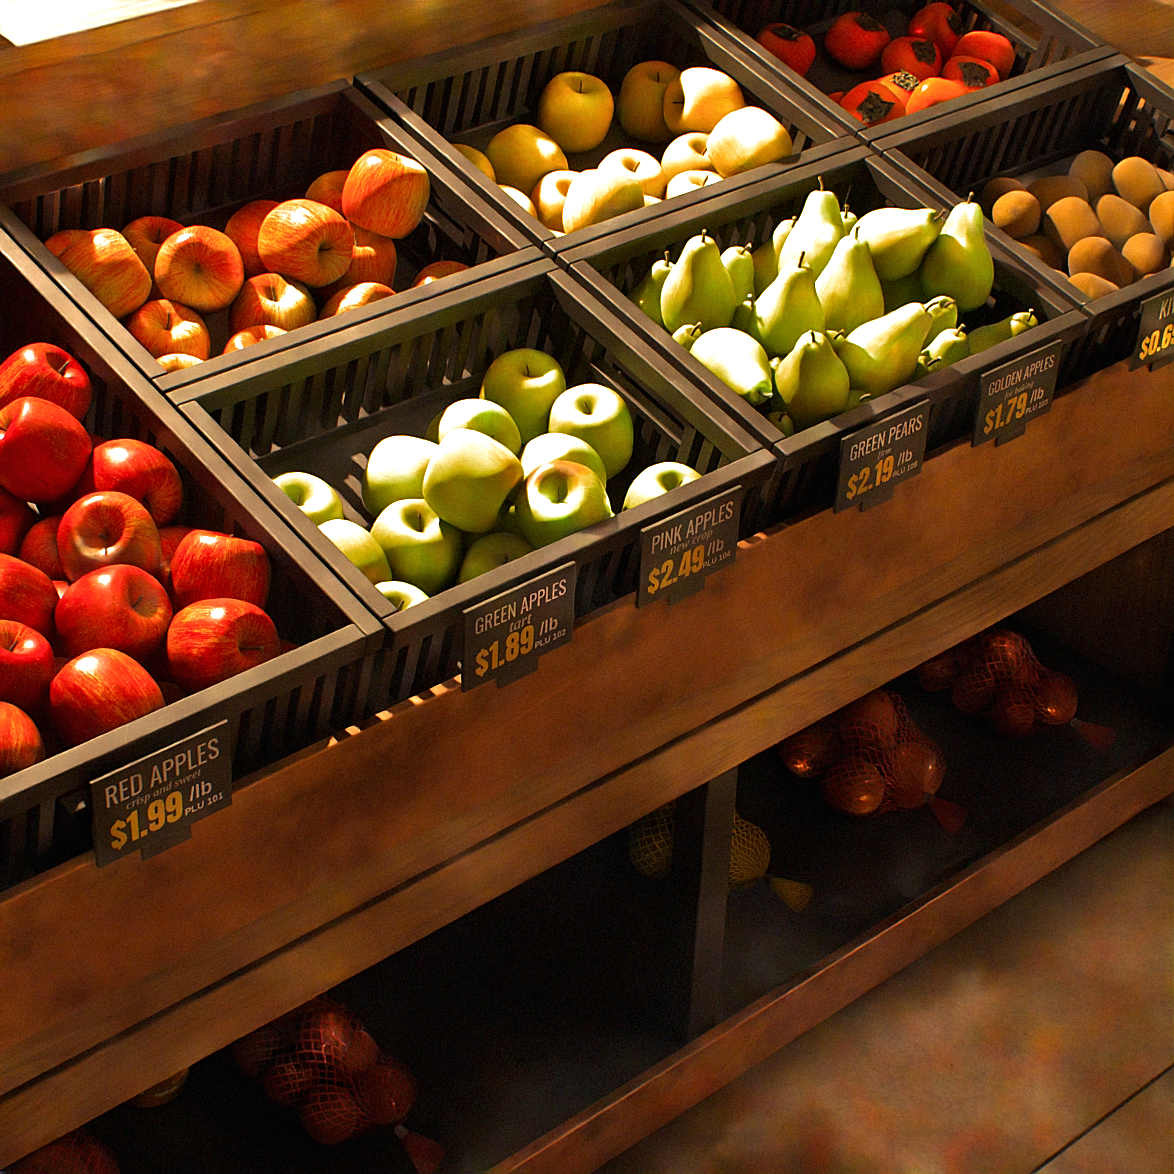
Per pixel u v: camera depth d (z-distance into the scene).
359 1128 2.215
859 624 2.205
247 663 1.695
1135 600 2.863
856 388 2.094
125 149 2.101
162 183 2.156
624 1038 2.372
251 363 1.929
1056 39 2.877
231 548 1.750
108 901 1.653
